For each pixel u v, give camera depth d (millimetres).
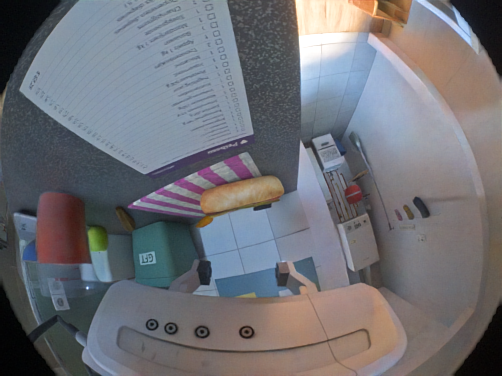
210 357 51
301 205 521
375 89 1106
